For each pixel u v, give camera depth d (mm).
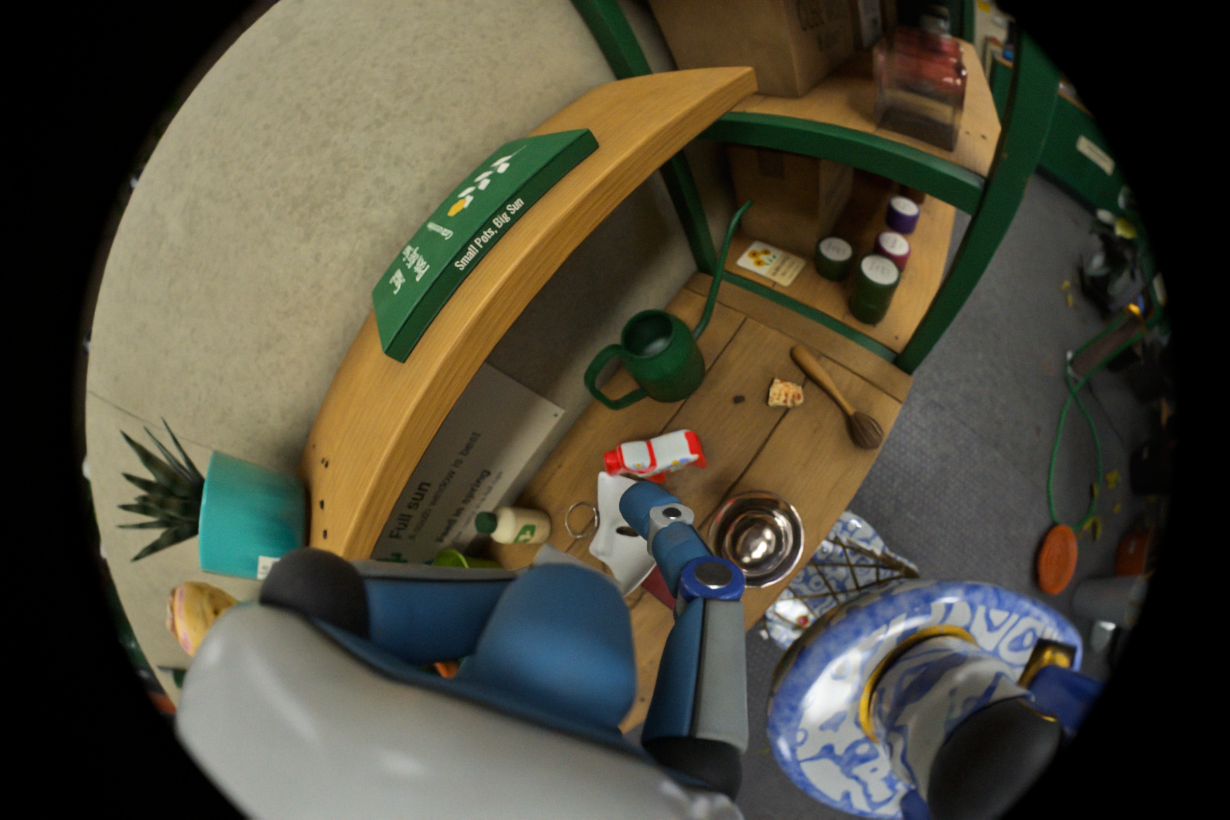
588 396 567
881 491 978
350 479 154
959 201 136
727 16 158
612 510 480
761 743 787
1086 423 458
